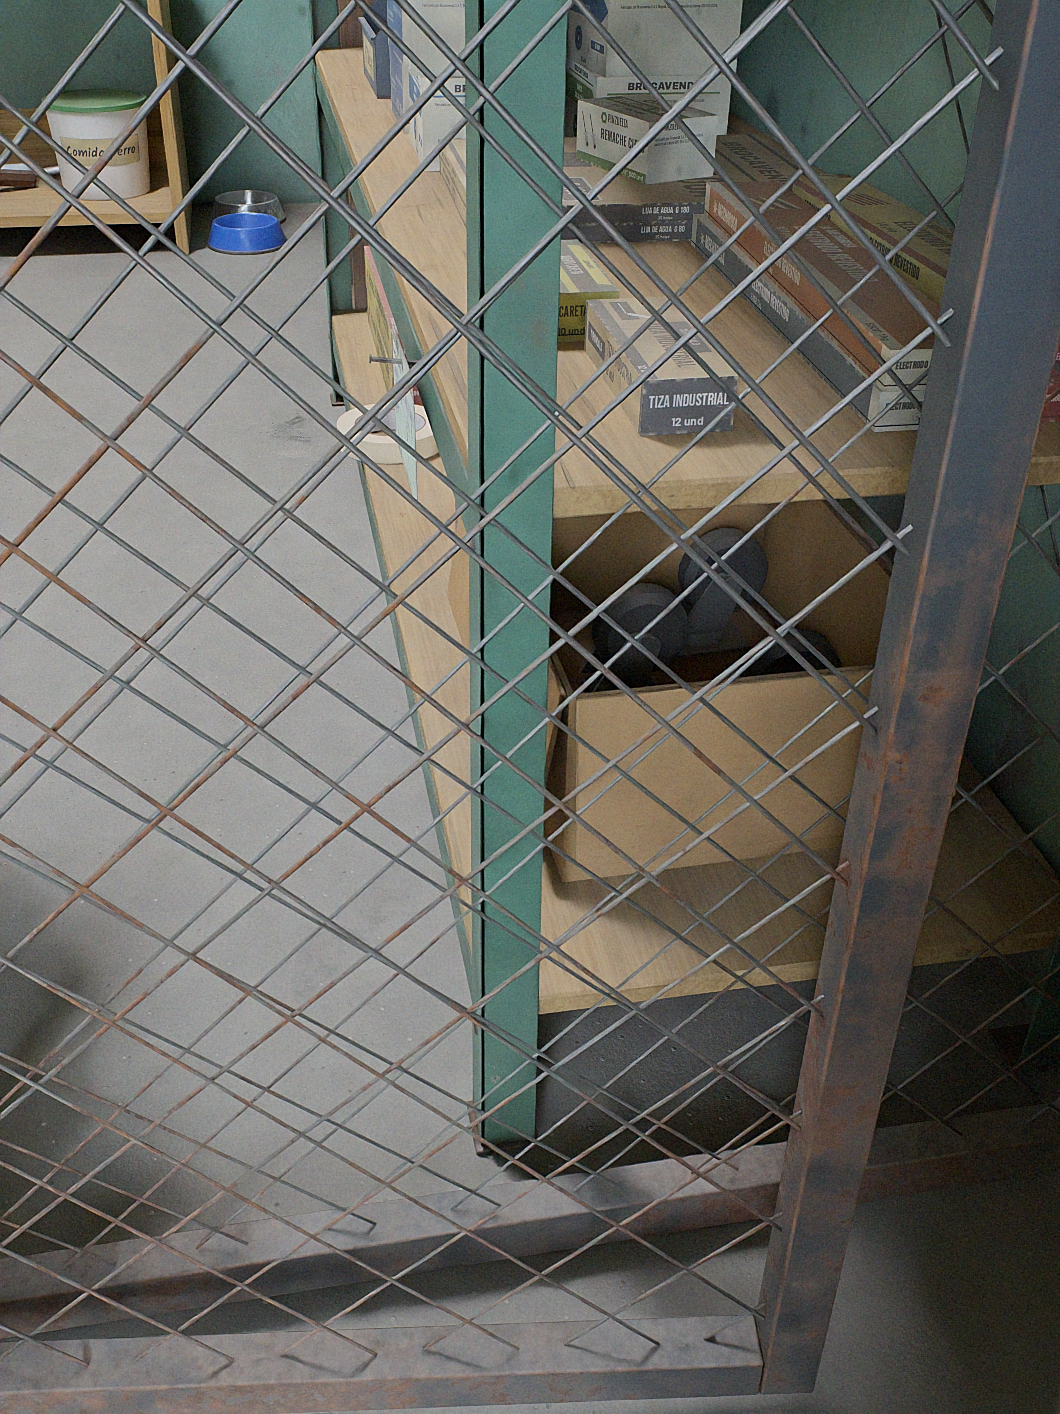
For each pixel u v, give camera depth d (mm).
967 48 390
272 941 1075
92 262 2584
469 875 553
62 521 1678
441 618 1239
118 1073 963
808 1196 653
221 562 470
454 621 1235
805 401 767
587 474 679
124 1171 895
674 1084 964
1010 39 388
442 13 1154
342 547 1635
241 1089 953
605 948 889
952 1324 816
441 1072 969
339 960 1060
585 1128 931
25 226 2557
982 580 472
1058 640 949
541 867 788
